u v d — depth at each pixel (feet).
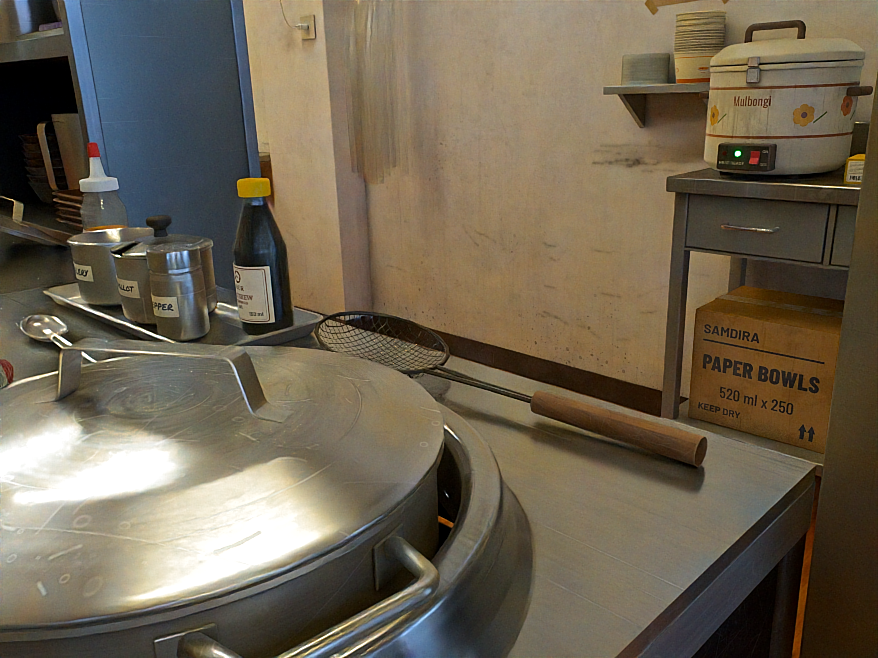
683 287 6.070
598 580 1.255
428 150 9.398
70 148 5.245
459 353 9.839
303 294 11.180
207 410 1.237
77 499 1.020
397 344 2.312
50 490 1.041
